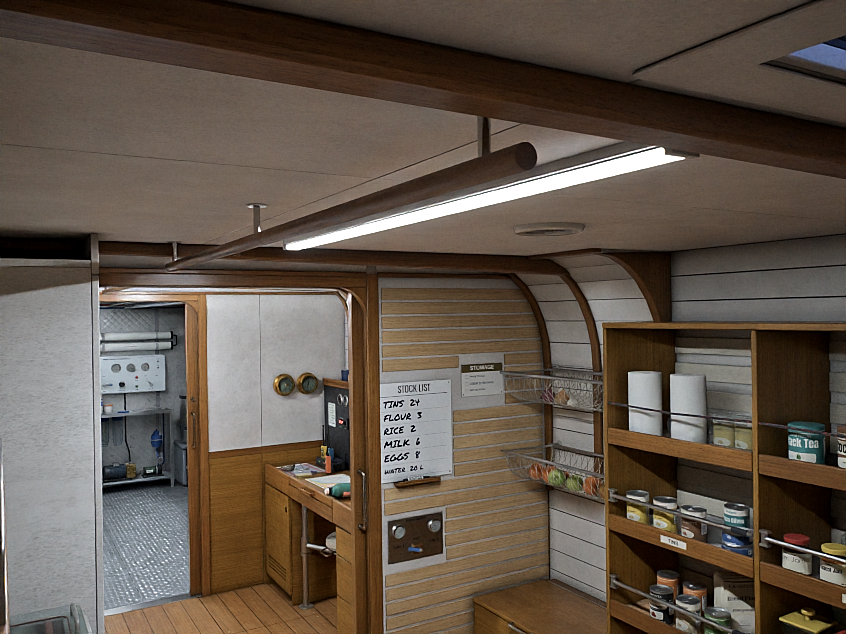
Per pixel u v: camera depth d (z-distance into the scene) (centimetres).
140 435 806.7
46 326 181.1
